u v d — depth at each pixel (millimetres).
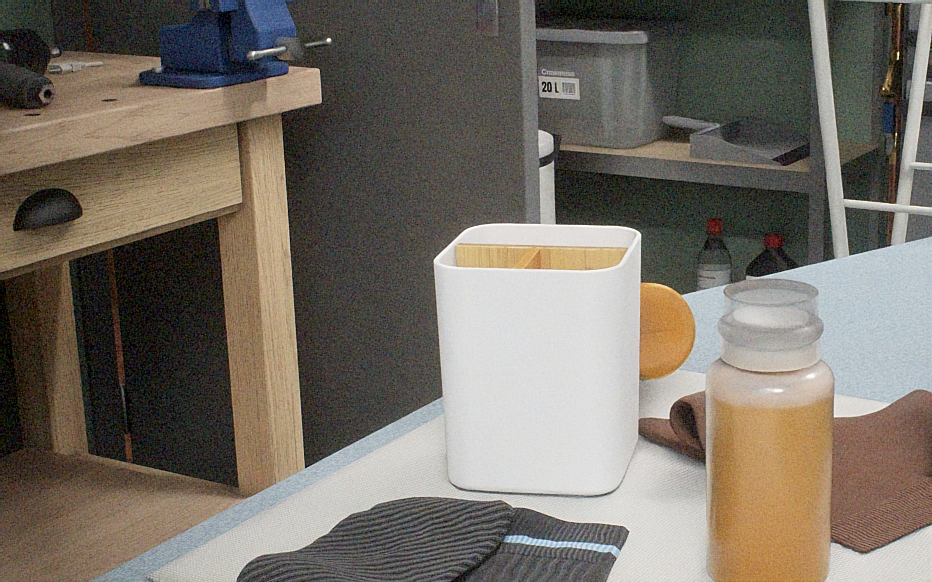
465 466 726
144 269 2720
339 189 2463
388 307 2467
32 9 2555
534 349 706
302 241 2525
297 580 605
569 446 716
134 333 2768
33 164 1835
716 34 3599
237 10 2080
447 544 656
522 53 2245
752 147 3429
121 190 2033
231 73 2115
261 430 2330
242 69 2149
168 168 2101
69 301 2547
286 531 691
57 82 2152
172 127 2022
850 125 3500
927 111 2620
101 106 1952
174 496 2370
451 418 724
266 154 2250
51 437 2548
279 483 752
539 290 698
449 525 673
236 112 2122
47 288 2505
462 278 701
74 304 2698
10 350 2590
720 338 959
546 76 3473
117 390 2790
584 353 703
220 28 2104
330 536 675
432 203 2379
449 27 2295
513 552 658
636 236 753
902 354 926
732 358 617
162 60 2157
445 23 2297
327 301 2527
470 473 726
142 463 2833
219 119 2095
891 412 802
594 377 706
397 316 2462
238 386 2332
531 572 641
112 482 2424
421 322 2441
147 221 2078
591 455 716
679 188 3732
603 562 651
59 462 2505
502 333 706
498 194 2317
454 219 2365
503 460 722
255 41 2078
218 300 2646
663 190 3753
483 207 2336
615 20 3608
